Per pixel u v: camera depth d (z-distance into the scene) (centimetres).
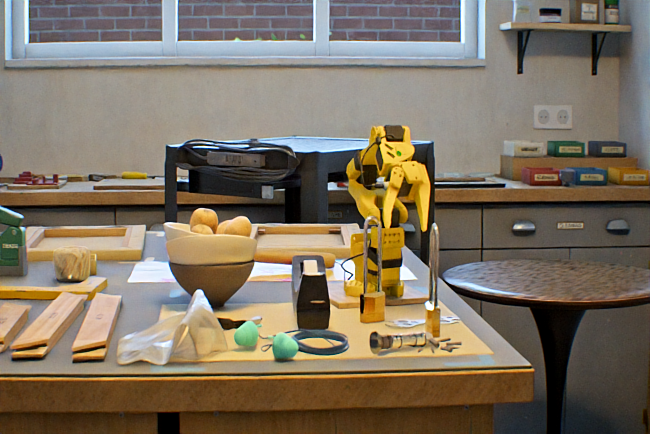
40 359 149.8
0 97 436.1
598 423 407.4
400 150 179.6
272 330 168.4
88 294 190.7
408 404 146.4
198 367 147.0
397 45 461.9
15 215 213.8
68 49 450.6
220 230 188.4
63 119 439.0
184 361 149.6
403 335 156.3
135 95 440.7
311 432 148.7
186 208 387.9
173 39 453.9
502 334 401.3
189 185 330.0
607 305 280.7
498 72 452.1
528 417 404.8
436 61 446.8
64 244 255.7
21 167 439.2
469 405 150.2
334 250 238.4
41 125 438.5
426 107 450.9
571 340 311.7
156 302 190.1
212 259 178.5
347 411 148.8
